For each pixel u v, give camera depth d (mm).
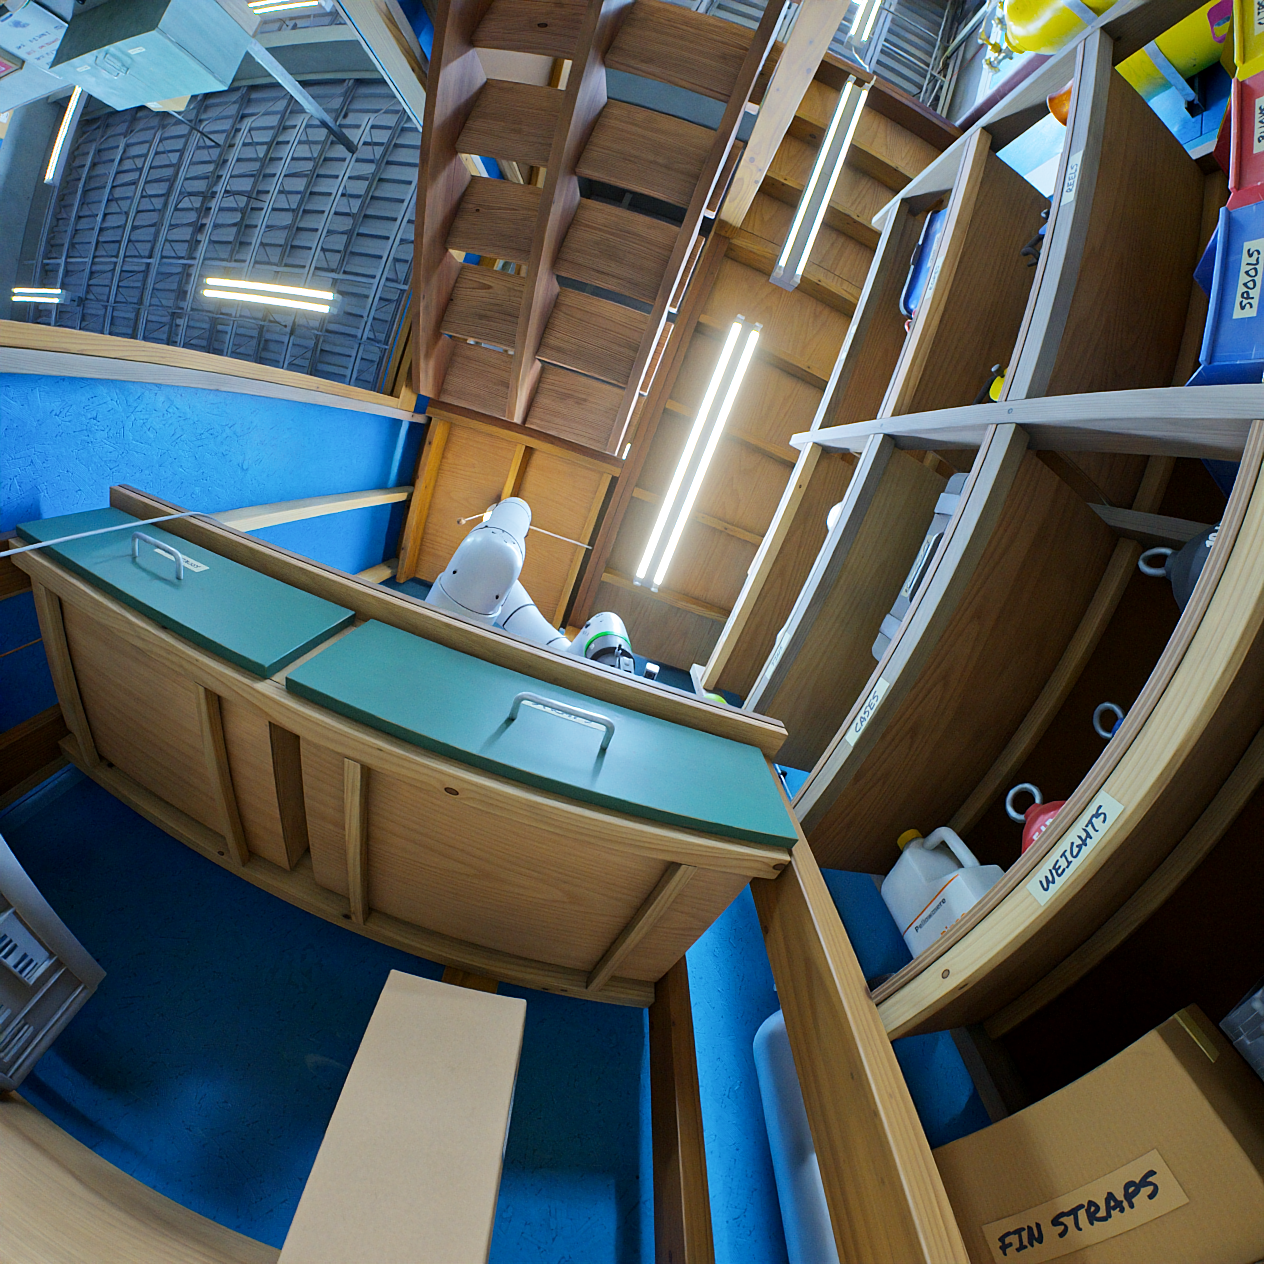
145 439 580
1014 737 660
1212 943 211
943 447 687
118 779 449
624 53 630
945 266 651
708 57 629
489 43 613
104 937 337
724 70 644
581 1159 379
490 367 1563
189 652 341
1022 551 542
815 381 1669
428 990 325
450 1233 134
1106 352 417
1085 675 569
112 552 376
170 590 380
